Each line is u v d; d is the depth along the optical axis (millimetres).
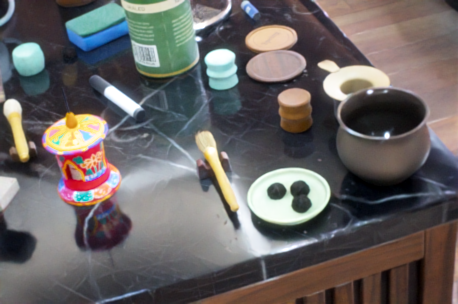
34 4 1500
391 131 1003
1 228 991
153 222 963
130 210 986
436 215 934
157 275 891
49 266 925
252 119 1105
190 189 1003
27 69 1275
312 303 963
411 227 933
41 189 1043
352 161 933
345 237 912
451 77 2634
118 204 998
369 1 3127
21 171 1081
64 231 971
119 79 1237
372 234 922
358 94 974
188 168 1037
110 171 1029
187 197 991
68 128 982
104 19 1335
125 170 1052
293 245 900
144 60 1214
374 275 968
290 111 1049
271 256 897
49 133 992
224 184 967
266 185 976
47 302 879
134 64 1267
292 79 1171
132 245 935
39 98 1225
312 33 1271
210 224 946
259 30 1290
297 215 930
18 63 1272
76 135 973
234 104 1140
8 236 977
